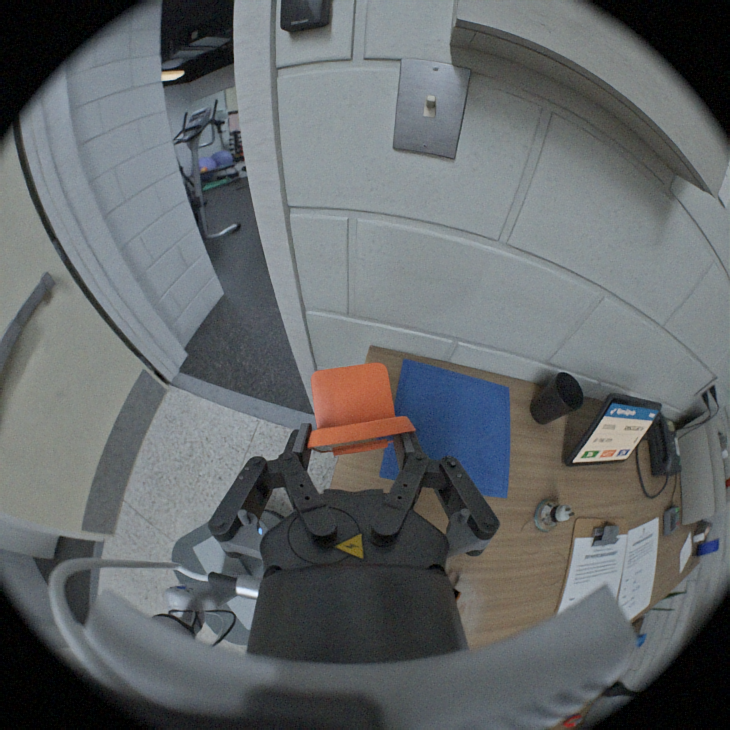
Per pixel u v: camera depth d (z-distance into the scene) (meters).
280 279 0.393
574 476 0.348
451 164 0.202
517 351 0.416
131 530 0.705
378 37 0.086
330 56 0.110
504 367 0.463
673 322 0.205
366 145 0.204
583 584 0.209
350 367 0.236
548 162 0.156
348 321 0.465
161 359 1.109
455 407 0.432
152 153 0.593
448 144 0.180
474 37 0.052
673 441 0.312
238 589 0.060
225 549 0.082
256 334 1.461
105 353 0.706
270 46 0.087
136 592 0.497
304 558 0.076
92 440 0.632
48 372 0.391
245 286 1.726
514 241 0.255
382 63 0.116
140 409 0.969
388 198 0.257
